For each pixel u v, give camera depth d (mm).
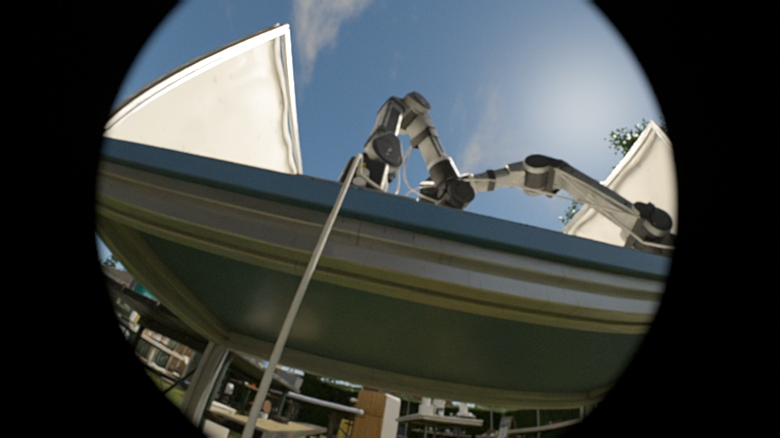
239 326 658
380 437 3496
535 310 235
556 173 575
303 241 219
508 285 216
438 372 644
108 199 218
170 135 472
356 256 216
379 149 376
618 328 232
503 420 4835
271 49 754
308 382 8607
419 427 7962
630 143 5912
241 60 629
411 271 213
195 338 1233
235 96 648
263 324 586
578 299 214
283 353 718
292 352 719
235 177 247
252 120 744
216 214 224
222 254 244
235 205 235
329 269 237
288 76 846
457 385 715
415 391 692
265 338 697
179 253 385
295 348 713
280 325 561
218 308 571
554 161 572
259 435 708
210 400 1077
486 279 218
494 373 585
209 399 1077
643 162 794
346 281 237
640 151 813
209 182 244
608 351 411
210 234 220
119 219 243
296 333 585
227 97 619
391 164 377
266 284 400
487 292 211
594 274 236
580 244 249
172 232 236
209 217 221
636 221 408
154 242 378
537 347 421
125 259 342
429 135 582
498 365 529
